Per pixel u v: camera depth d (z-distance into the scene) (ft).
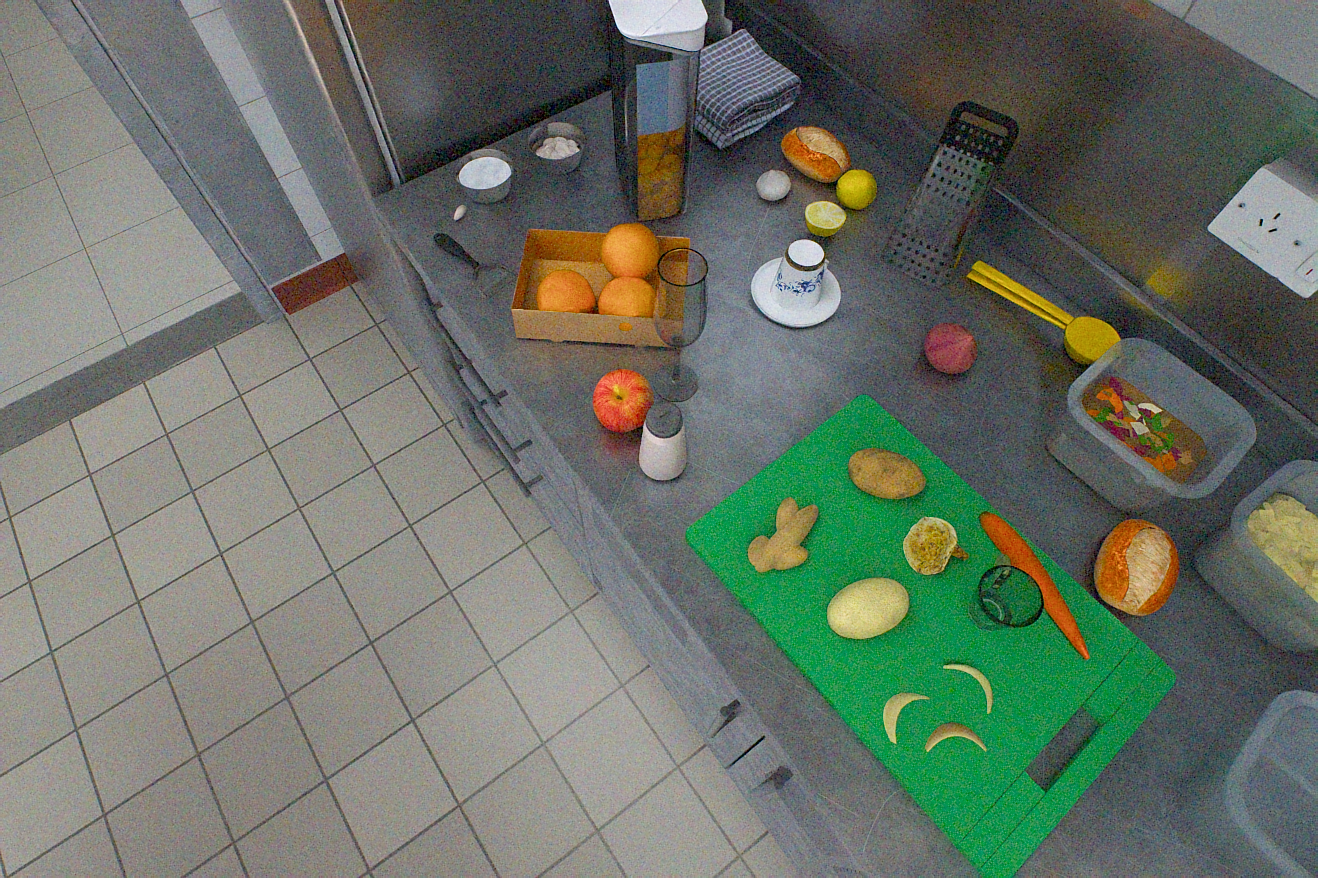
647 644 4.359
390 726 4.997
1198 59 2.407
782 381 3.054
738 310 3.236
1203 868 2.190
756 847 4.648
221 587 5.468
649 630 4.008
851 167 3.684
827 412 2.982
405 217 3.508
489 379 4.031
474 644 5.272
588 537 4.063
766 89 3.652
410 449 6.045
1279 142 2.335
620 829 4.698
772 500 2.745
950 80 3.246
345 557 5.588
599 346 3.139
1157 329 2.990
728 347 3.138
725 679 2.540
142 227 7.269
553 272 3.052
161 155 5.052
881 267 3.360
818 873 3.641
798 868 4.106
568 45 3.692
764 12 3.947
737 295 3.277
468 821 4.716
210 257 7.071
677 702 4.619
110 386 6.336
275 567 5.547
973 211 2.933
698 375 3.068
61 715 5.012
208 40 4.747
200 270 6.990
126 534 5.671
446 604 5.414
